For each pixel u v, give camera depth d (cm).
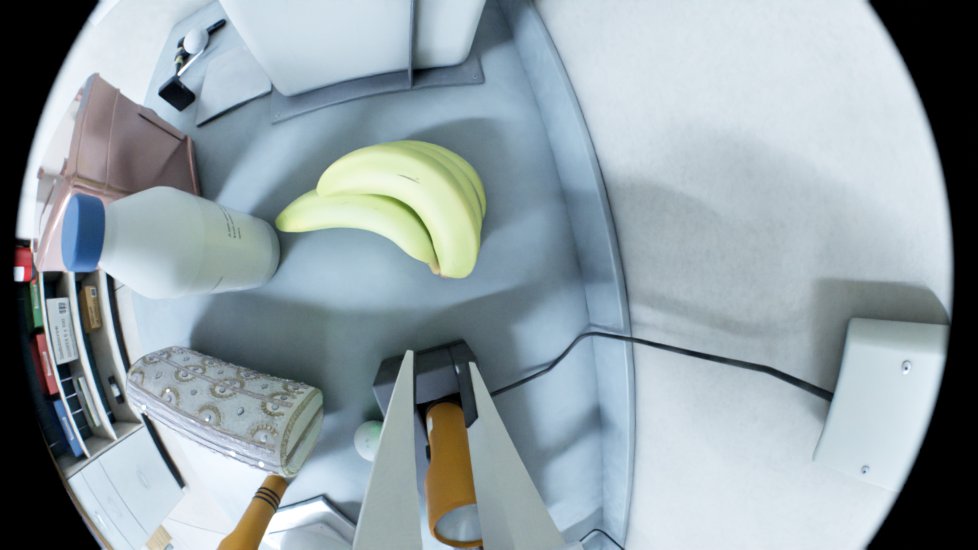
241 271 15.6
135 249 5.7
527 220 28.0
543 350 28.6
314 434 19.1
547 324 28.7
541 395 28.7
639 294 23.1
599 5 15.0
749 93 8.2
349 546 21.0
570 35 20.2
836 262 5.8
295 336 22.2
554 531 6.3
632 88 16.7
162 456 61.1
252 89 19.2
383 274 24.5
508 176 27.5
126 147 6.8
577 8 17.4
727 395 14.0
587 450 30.7
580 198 26.3
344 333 23.5
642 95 16.1
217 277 12.8
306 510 20.4
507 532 6.2
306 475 21.7
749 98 8.4
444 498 9.3
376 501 5.6
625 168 20.9
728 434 13.5
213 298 19.5
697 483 15.9
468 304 26.5
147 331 15.9
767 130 8.2
